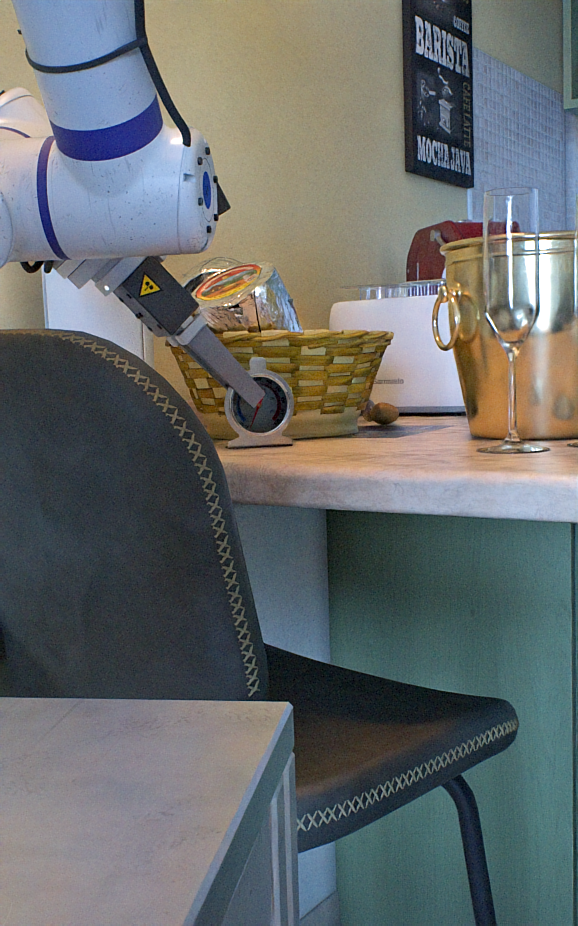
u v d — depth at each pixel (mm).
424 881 1788
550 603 1619
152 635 691
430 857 1777
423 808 1775
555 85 2664
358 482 865
